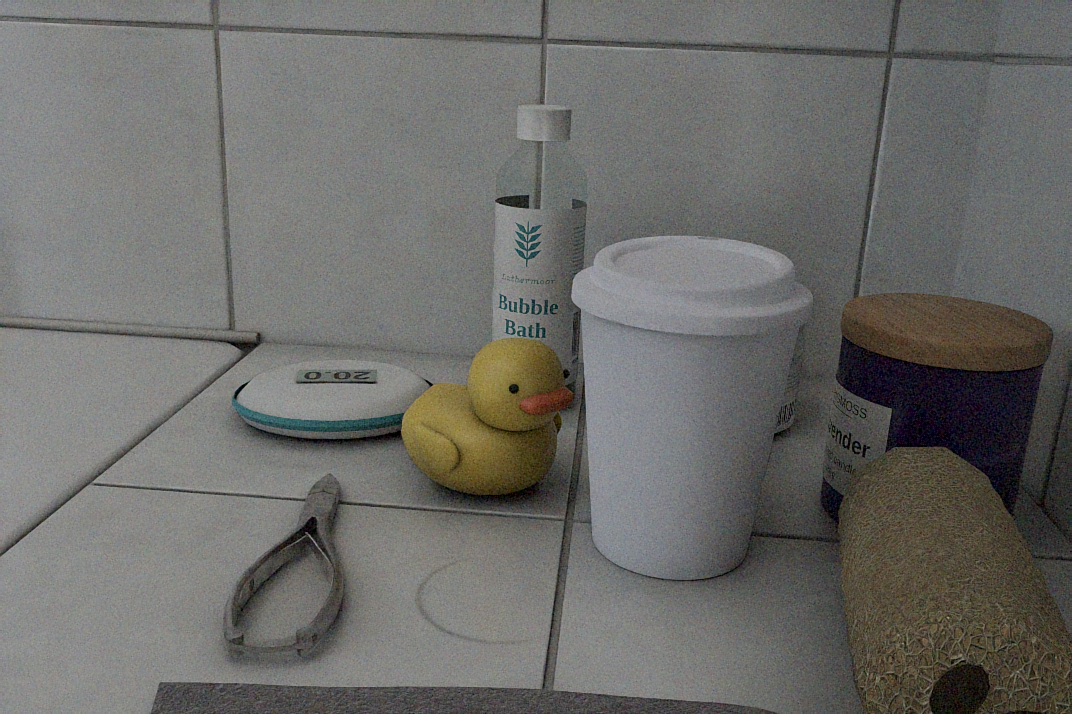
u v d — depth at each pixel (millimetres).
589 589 388
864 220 620
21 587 374
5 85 643
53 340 662
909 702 264
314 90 626
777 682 336
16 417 533
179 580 383
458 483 444
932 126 599
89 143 650
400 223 647
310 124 633
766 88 601
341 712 305
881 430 419
